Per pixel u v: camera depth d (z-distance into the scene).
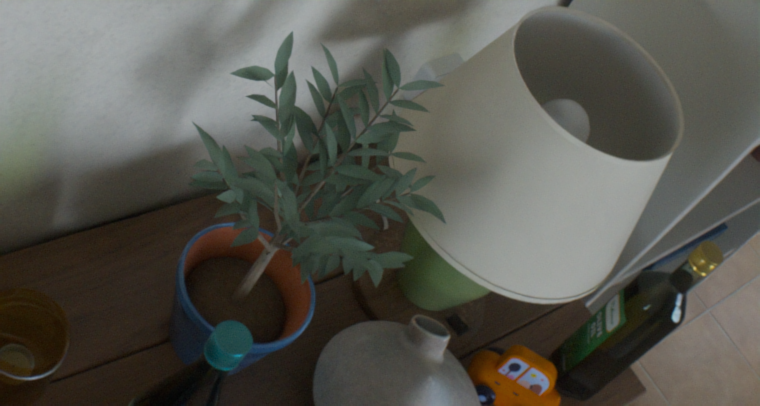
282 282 1.160
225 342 0.838
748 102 1.273
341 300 1.276
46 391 1.065
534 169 1.014
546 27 1.156
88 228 1.250
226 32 1.080
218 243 1.153
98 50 0.985
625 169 1.000
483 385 1.225
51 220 1.187
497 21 1.421
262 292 1.141
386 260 0.952
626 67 1.155
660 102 1.120
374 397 1.093
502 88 1.038
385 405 1.064
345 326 1.252
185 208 1.289
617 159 0.990
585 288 1.098
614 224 1.044
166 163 1.228
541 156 1.008
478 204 1.049
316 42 1.196
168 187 1.278
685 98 1.345
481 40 1.440
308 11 1.134
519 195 1.027
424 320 1.190
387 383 1.100
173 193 1.298
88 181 1.164
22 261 1.160
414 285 1.243
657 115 1.126
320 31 1.182
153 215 1.266
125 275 1.196
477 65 1.092
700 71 1.322
